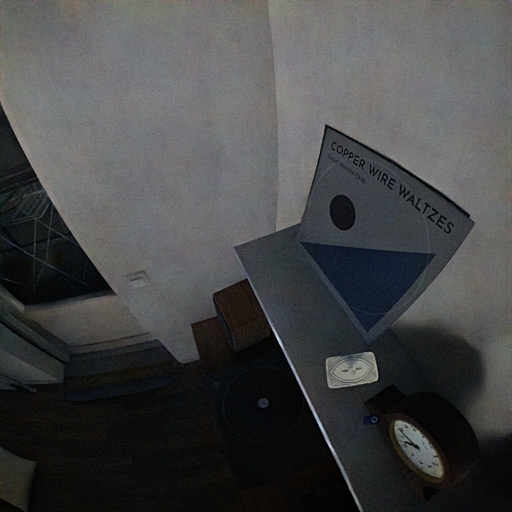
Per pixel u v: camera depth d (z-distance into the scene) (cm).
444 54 17.0
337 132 41.6
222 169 68.9
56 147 54.3
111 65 48.1
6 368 114.3
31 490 59.9
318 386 30.9
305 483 37.4
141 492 69.9
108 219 68.7
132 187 65.1
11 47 39.9
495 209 14.9
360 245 37.6
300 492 35.2
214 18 47.5
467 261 19.1
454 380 17.9
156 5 43.6
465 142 17.9
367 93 31.7
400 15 20.4
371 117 32.6
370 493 12.5
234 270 96.2
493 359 12.5
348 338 36.5
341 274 42.5
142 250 78.2
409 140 26.5
